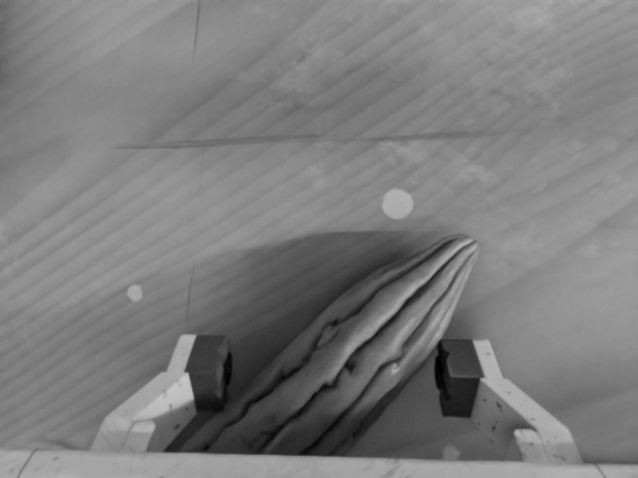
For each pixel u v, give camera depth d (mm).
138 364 190
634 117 153
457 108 164
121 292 192
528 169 159
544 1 158
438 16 165
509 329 161
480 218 163
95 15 193
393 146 169
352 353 139
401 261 150
